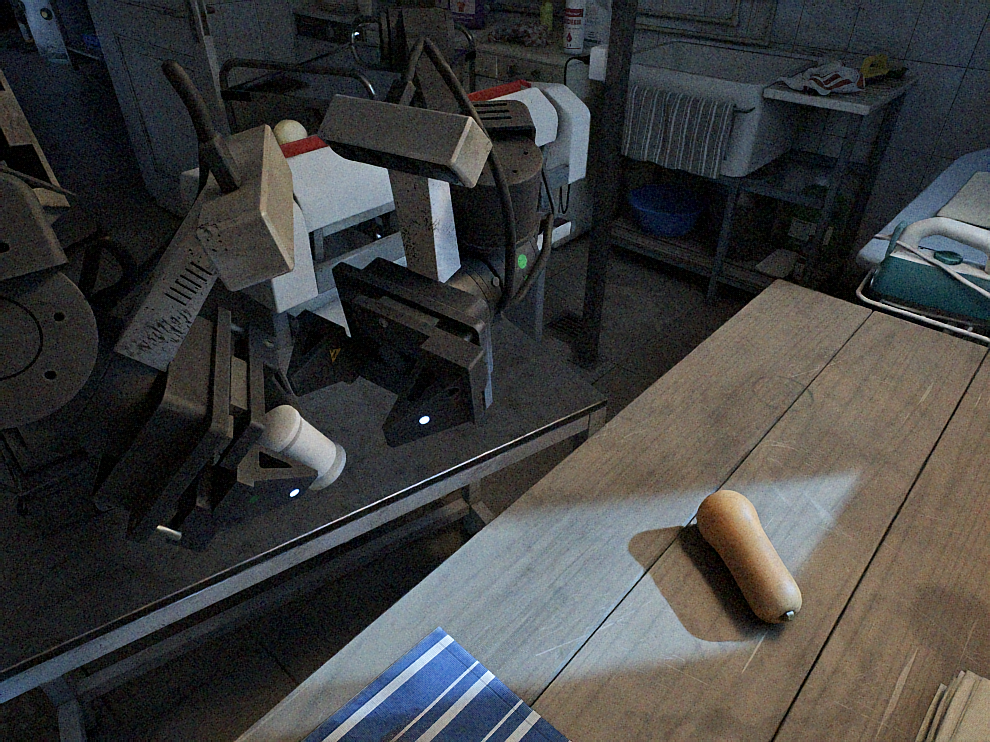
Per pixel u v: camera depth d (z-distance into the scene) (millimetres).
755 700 555
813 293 1100
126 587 820
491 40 3001
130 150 4388
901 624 612
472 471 1019
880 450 798
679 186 3131
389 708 547
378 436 1042
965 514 719
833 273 2881
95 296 305
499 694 556
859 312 1052
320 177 1361
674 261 2851
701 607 625
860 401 873
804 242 2791
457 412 360
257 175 247
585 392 1133
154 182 3534
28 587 820
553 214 456
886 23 2453
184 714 1442
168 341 281
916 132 2536
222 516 299
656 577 651
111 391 275
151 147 3391
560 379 1163
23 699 1468
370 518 944
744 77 2788
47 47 6234
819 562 667
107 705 1458
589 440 810
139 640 1580
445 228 375
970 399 877
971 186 1521
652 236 2993
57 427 275
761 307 1063
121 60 3152
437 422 358
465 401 356
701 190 3219
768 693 560
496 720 539
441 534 1835
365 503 930
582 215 3279
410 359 392
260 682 1498
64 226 3435
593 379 2407
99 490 279
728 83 2363
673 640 598
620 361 2497
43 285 215
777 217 3029
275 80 2269
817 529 701
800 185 2901
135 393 280
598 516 713
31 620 784
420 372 350
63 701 1320
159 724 1425
